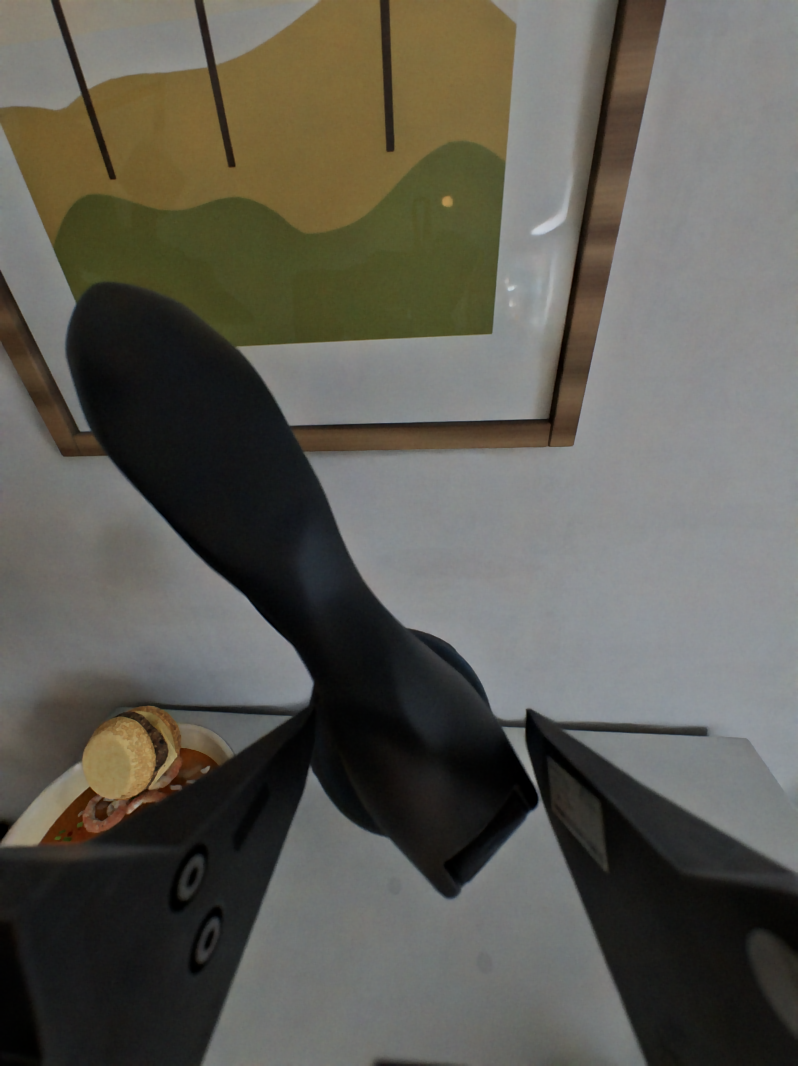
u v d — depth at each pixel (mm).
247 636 436
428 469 307
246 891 77
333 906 333
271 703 505
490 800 87
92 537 376
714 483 293
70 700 544
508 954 303
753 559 327
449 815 82
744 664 395
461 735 85
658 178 205
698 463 286
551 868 346
